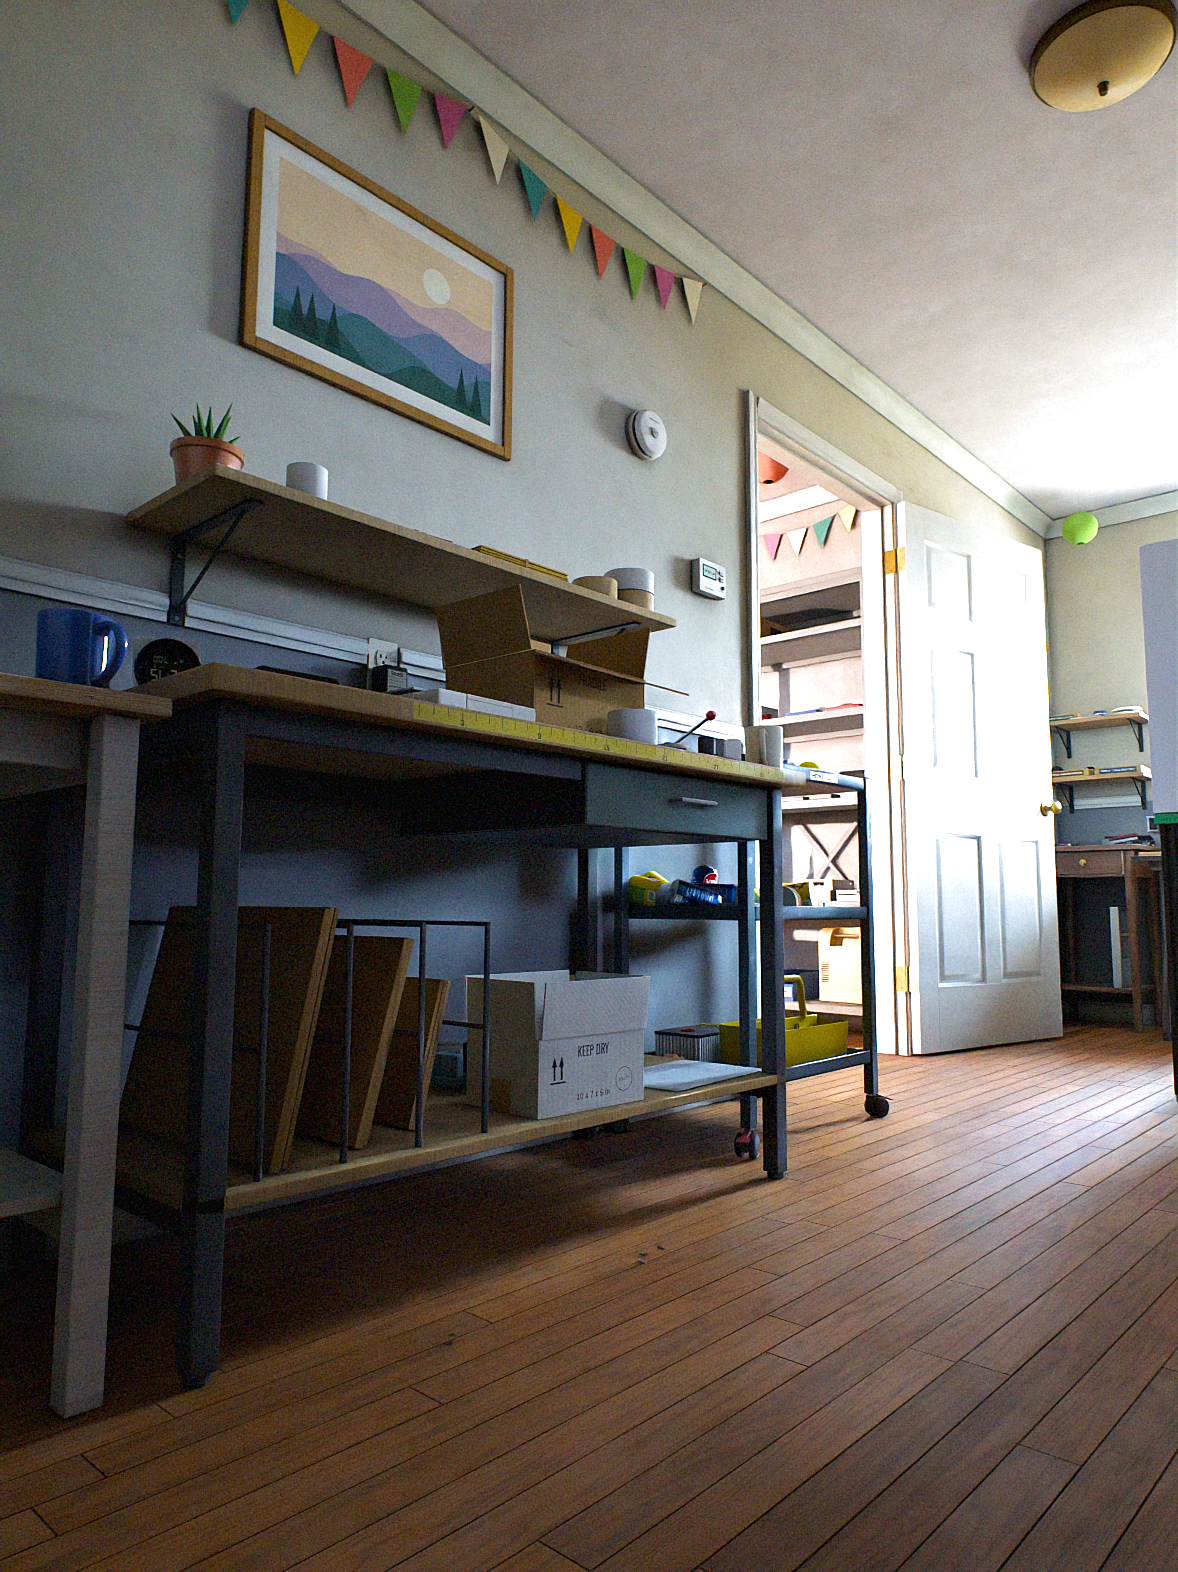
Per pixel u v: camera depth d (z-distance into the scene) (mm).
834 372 3583
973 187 2737
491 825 1815
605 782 1704
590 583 2154
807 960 4565
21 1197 1078
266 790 1796
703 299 3022
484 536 2299
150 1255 1546
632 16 2216
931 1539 860
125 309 1723
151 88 1786
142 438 1729
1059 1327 1296
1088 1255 1564
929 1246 1602
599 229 2682
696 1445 1008
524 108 2450
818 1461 980
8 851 1531
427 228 2227
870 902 2635
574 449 2547
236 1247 1583
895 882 3731
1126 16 2160
